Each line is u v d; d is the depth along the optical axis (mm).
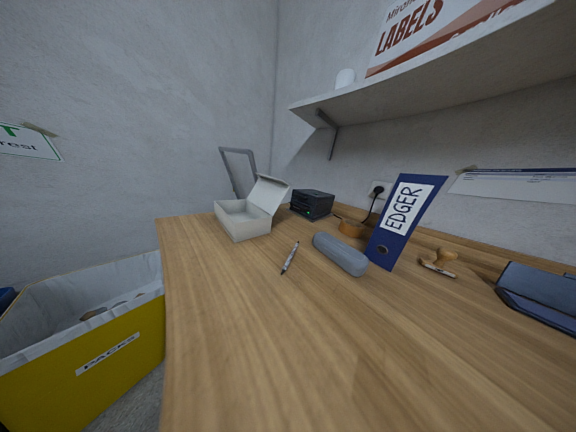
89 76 557
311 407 141
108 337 545
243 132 921
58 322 658
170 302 200
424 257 454
